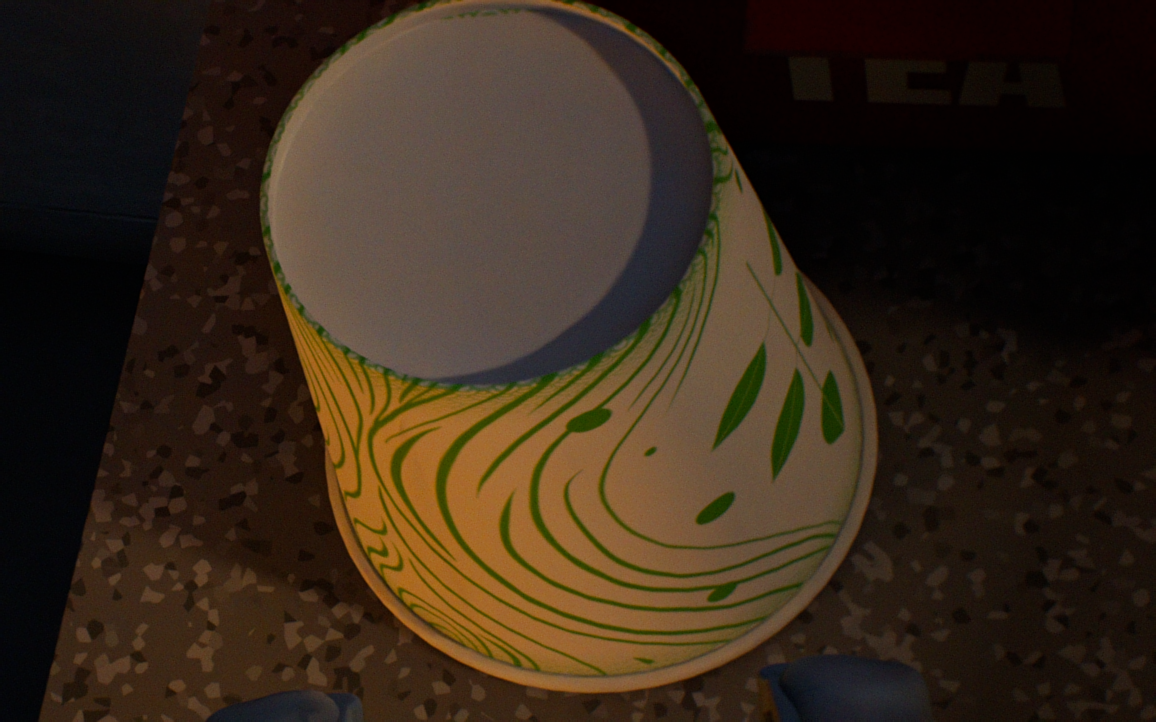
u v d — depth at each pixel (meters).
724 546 0.414
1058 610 0.439
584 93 0.366
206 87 0.495
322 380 0.378
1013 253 0.457
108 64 1.230
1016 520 0.444
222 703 0.461
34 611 1.443
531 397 0.353
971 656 0.439
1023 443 0.448
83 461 1.463
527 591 0.415
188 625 0.466
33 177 1.389
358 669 0.458
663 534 0.400
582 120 0.365
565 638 0.432
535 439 0.364
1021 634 0.439
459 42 0.372
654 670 0.444
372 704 0.456
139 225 1.428
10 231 1.476
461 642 0.451
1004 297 0.455
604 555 0.401
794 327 0.398
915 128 0.454
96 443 1.465
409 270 0.364
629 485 0.383
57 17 1.191
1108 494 0.443
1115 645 0.436
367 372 0.357
